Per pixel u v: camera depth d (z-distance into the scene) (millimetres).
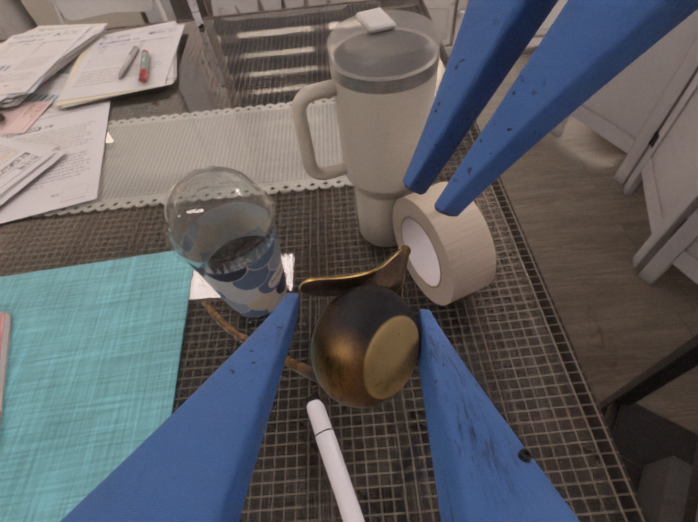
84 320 455
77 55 868
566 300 1234
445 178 564
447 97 112
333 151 620
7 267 523
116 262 506
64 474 356
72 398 399
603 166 1586
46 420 387
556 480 330
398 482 338
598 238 1370
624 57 92
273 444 364
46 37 920
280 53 838
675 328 1152
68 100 746
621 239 1360
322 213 540
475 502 69
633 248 1334
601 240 1364
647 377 736
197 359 422
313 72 778
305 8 965
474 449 80
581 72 90
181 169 621
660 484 673
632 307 1202
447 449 82
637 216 1417
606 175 1554
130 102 761
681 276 1255
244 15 967
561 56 93
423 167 118
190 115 714
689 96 1159
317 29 896
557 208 1468
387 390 112
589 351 1129
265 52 846
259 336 106
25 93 757
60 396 401
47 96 786
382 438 360
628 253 1323
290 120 681
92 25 943
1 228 570
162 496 63
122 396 396
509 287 446
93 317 457
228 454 72
